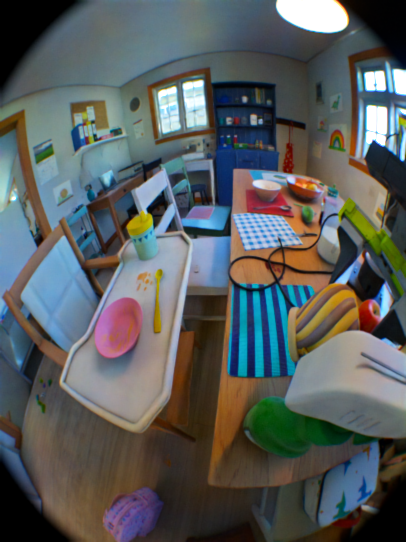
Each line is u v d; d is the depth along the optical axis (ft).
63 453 1.150
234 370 0.762
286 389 0.648
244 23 1.674
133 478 1.420
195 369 3.079
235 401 0.660
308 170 6.505
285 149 6.527
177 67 4.548
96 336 0.722
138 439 2.033
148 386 0.663
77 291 1.456
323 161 4.817
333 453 0.320
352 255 0.421
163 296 1.065
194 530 0.744
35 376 2.276
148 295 1.083
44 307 0.922
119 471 1.449
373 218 2.420
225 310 4.027
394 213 0.234
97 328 0.759
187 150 7.564
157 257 1.382
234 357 0.811
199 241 3.503
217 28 2.101
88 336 0.837
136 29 1.316
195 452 1.934
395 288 0.249
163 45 2.759
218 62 4.272
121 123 6.300
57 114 2.162
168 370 0.693
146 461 1.737
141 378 0.691
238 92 5.183
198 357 3.259
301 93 4.313
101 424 2.086
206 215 4.363
